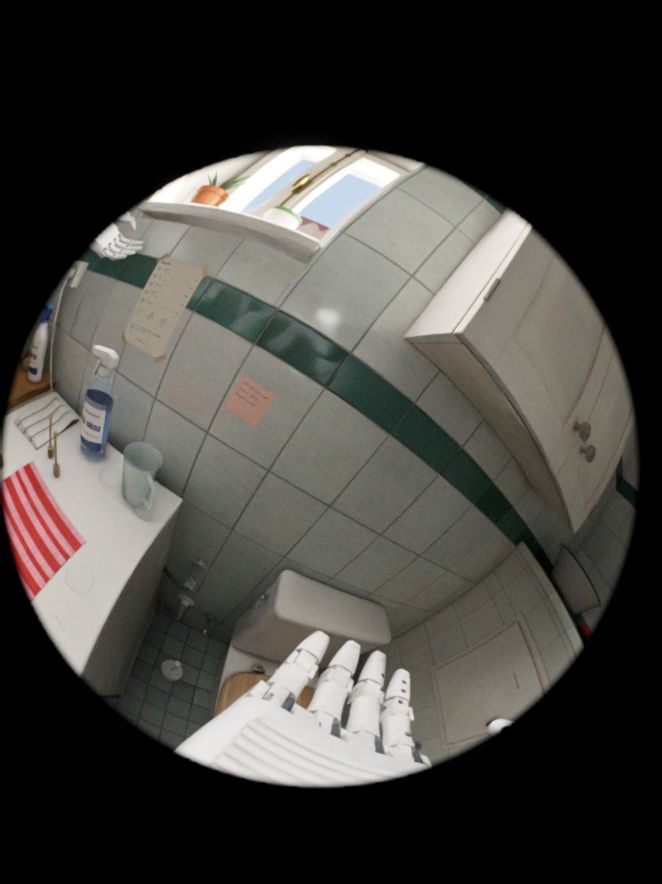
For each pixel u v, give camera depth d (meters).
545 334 0.177
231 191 0.335
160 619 0.821
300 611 0.525
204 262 0.313
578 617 0.461
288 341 0.396
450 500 0.536
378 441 0.477
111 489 0.377
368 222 0.277
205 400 0.444
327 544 0.597
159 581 0.644
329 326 0.383
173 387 0.429
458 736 0.271
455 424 0.454
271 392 0.438
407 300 0.353
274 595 0.550
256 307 0.366
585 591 0.316
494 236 0.195
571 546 0.674
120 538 0.325
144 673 0.535
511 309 0.173
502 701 0.274
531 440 0.269
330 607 0.586
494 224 0.210
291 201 0.374
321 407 0.450
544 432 0.236
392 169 0.276
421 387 0.426
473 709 0.328
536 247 0.112
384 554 0.613
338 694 0.070
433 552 0.613
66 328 0.315
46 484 0.241
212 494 0.540
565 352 0.181
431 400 0.436
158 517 0.424
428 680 0.568
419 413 0.448
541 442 0.243
